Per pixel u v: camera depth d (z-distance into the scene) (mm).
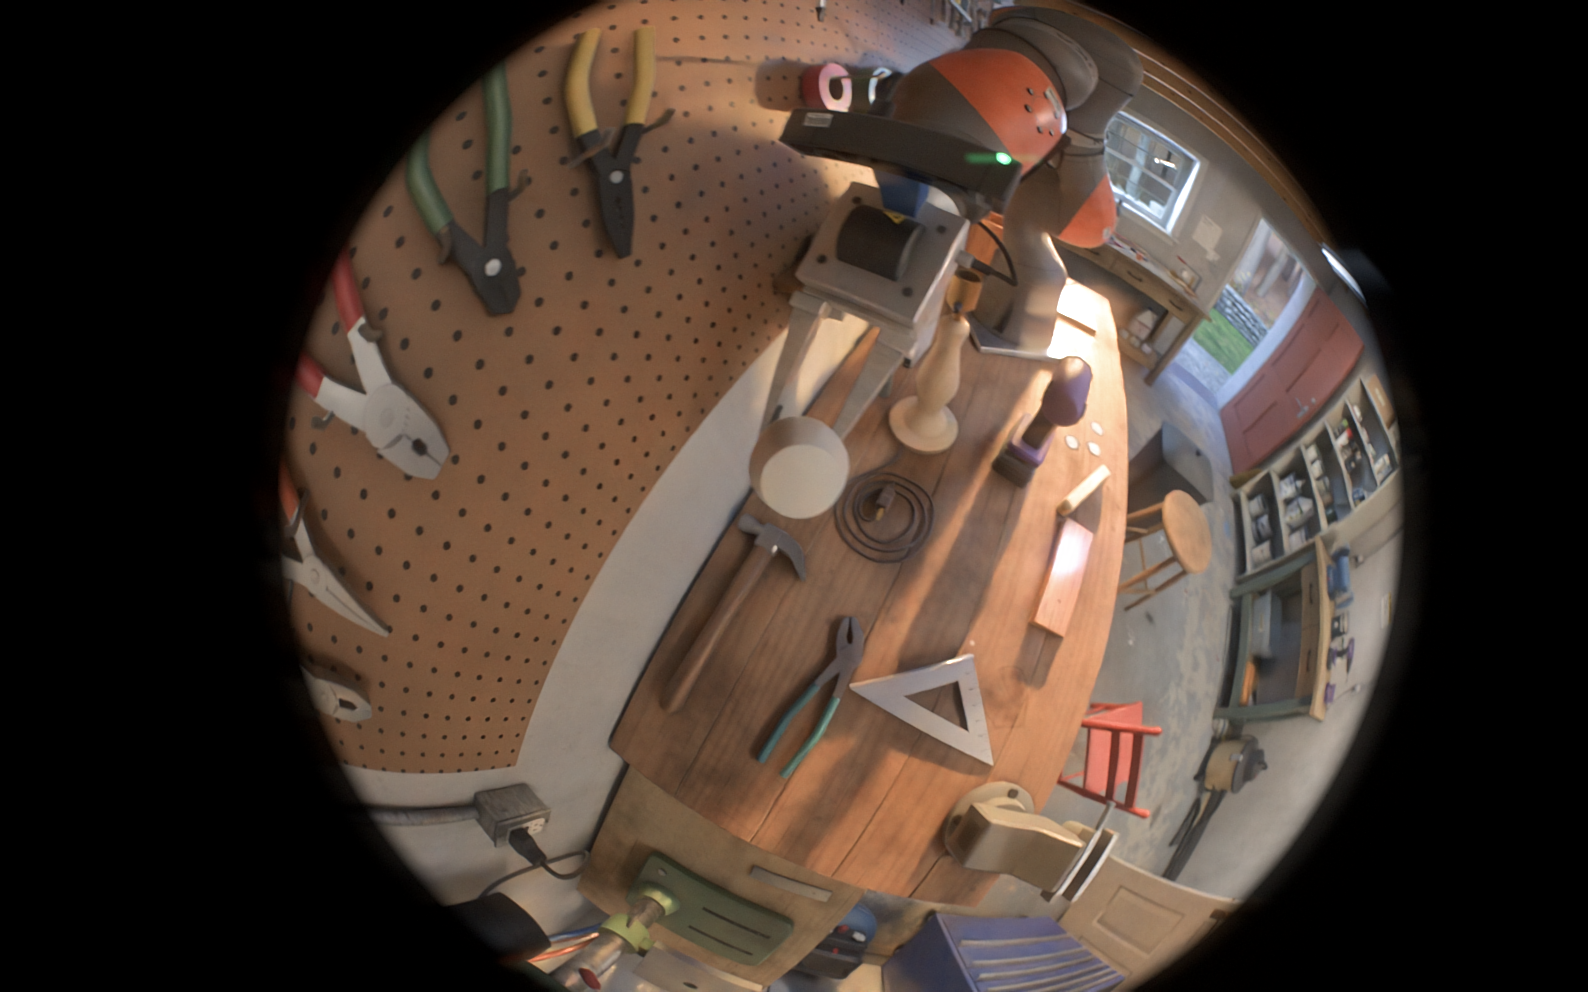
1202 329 2766
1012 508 565
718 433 429
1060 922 573
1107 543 538
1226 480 1669
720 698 442
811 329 224
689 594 504
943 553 534
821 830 361
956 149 94
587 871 315
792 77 141
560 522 219
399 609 80
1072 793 986
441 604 118
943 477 588
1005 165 91
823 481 187
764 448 186
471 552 141
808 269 192
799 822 366
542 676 230
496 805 142
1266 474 1197
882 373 222
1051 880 192
